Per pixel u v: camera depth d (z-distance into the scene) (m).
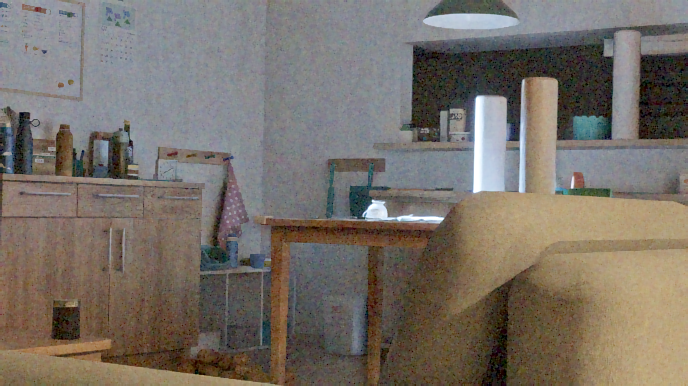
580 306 1.048
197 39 6.275
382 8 6.316
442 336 1.150
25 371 1.306
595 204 1.327
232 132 6.520
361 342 6.100
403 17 6.241
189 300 5.629
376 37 6.332
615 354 1.041
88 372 1.263
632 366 1.046
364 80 6.368
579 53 8.405
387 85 6.285
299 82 6.611
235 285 6.362
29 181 4.933
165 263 5.490
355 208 6.322
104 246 5.170
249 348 6.182
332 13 6.497
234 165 6.537
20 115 4.901
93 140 5.669
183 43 6.185
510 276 1.134
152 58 5.996
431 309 1.157
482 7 4.287
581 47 8.398
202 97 6.313
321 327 6.482
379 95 6.312
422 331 1.162
